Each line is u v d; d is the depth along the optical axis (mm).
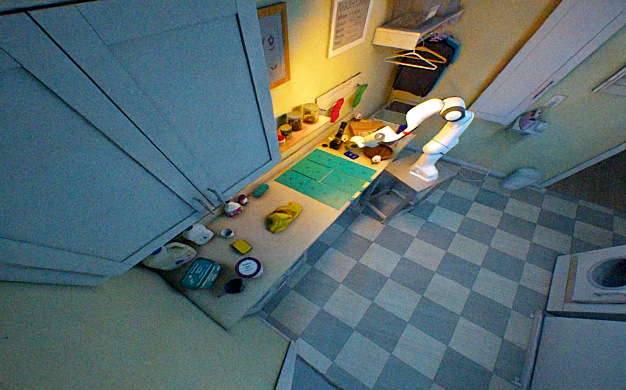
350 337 1694
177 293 1097
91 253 578
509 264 2026
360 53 1520
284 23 890
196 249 1292
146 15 361
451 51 1728
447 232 2251
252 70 586
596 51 1561
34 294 492
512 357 1592
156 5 363
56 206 446
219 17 445
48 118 357
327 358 1615
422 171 1656
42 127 358
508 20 1663
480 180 2696
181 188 662
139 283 918
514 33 1700
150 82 433
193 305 1076
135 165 517
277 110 1234
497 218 2344
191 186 689
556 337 1549
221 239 1330
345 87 1638
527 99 1887
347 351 1639
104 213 535
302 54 1103
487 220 2331
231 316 1062
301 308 1832
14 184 377
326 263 2074
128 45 374
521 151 2362
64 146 395
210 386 570
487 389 1487
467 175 2755
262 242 1311
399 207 1909
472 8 1712
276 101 1180
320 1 978
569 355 1409
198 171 671
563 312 1654
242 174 870
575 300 1580
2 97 309
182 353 633
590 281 1573
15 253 438
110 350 475
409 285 1929
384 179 2745
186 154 597
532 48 1632
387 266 2041
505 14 1647
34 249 459
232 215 1410
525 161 2424
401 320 1759
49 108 350
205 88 527
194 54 461
